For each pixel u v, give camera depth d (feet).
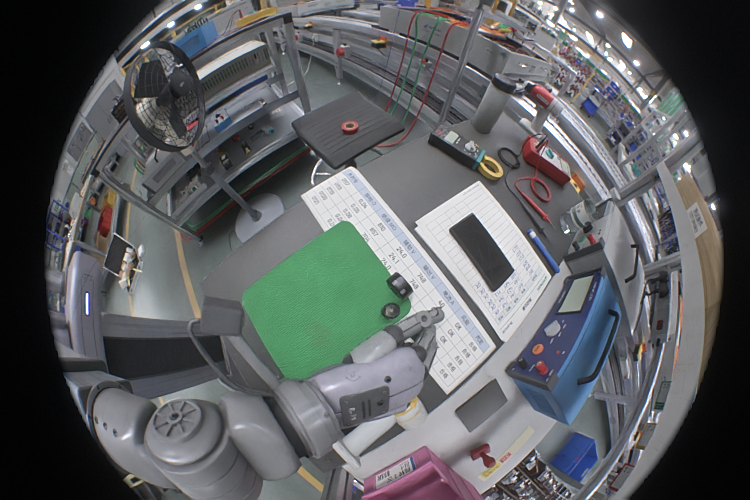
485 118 1.430
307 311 1.084
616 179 2.136
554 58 2.130
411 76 3.275
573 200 1.518
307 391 0.358
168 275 3.272
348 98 2.309
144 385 0.714
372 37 2.956
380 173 1.368
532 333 1.137
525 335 1.132
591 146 2.278
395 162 1.405
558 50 5.399
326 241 1.198
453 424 0.960
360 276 1.157
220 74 1.999
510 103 2.170
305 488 2.310
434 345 0.662
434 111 3.723
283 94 3.454
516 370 0.976
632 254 0.941
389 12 2.113
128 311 2.745
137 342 0.841
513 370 0.999
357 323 1.087
